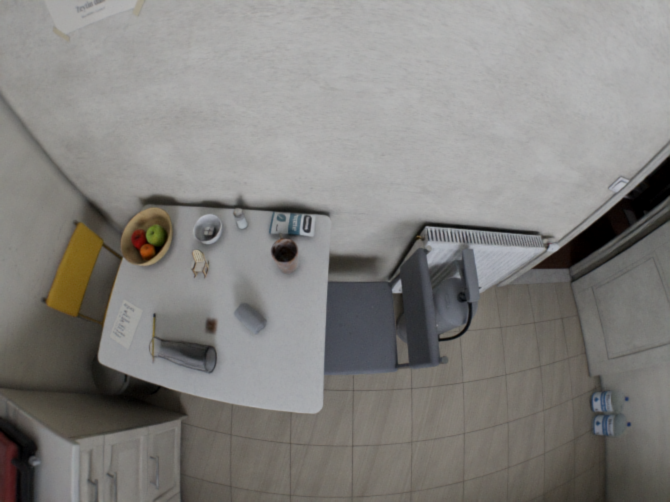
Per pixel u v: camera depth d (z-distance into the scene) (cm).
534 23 35.2
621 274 127.0
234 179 80.4
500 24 37.3
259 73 49.6
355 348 96.9
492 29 38.7
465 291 91.1
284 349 69.8
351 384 130.3
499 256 106.9
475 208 93.1
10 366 34.9
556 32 35.3
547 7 31.3
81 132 53.3
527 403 128.0
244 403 59.7
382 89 54.3
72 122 49.0
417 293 81.2
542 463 104.0
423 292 77.9
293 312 75.8
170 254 78.4
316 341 72.3
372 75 51.3
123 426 56.7
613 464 89.2
